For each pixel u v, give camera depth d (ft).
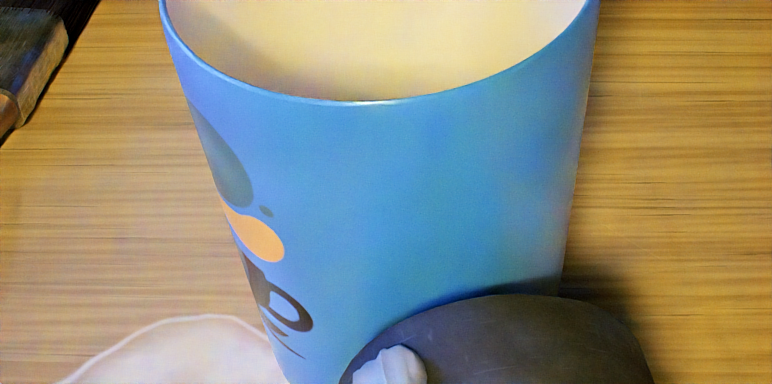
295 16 1.191
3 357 1.293
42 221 1.410
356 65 1.238
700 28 1.545
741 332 1.256
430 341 0.987
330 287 1.063
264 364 1.264
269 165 0.991
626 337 1.030
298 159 0.972
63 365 1.282
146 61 1.570
